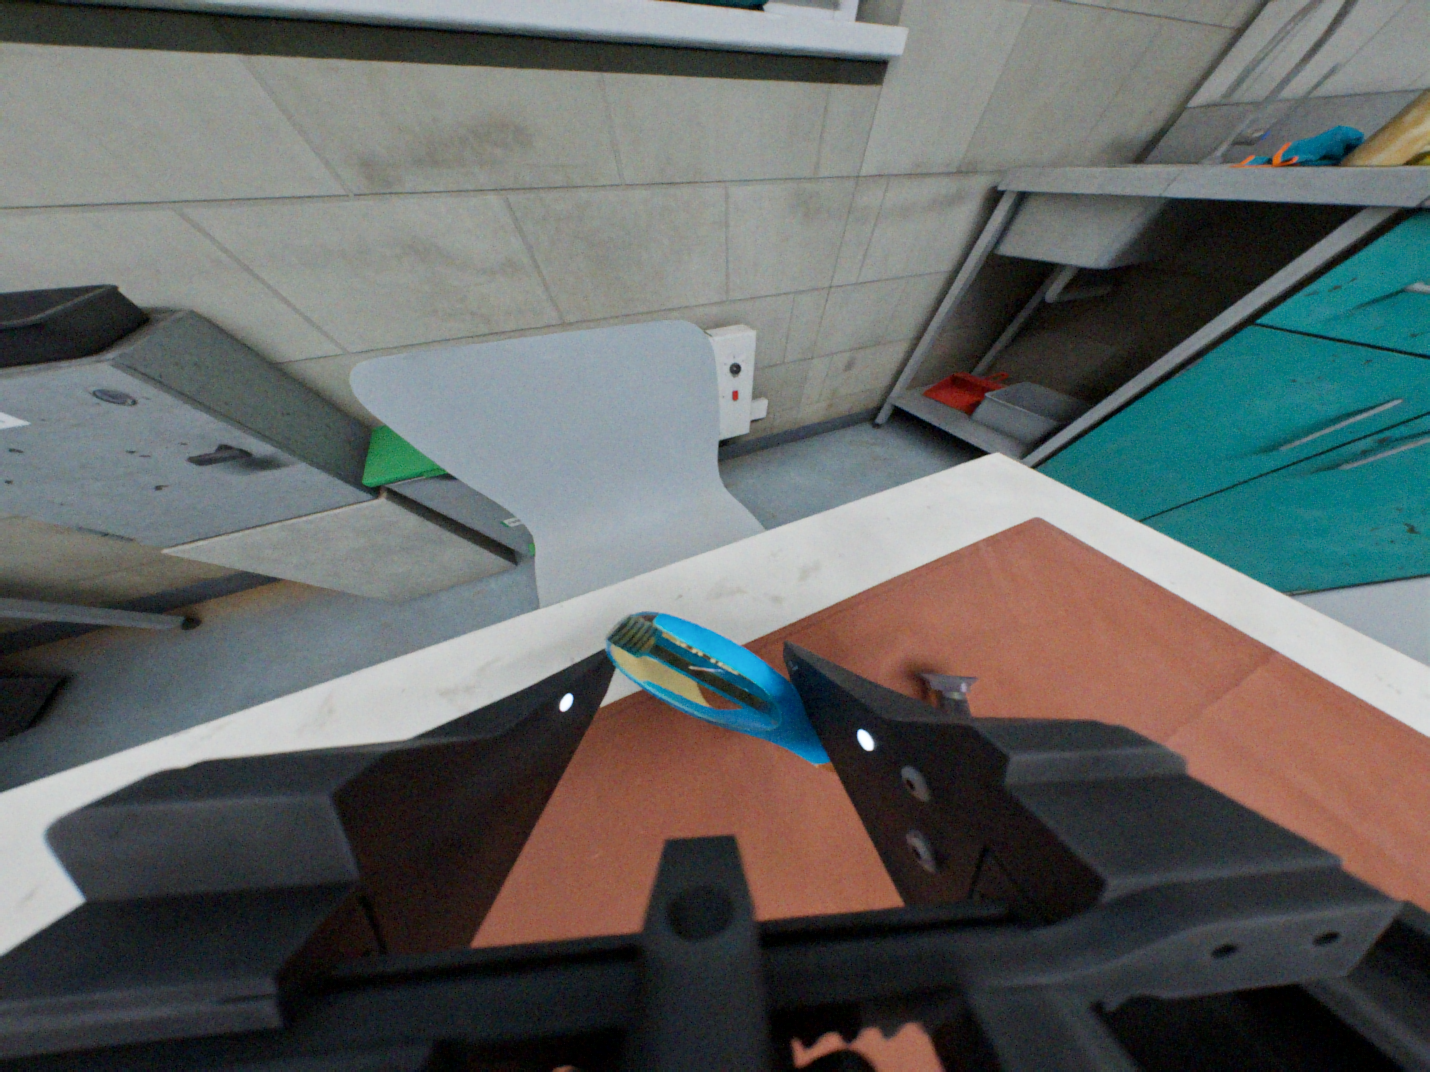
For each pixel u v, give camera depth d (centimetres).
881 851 6.4
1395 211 47.8
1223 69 75.9
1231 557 78.8
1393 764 13.9
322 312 55.1
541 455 45.8
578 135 49.6
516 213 54.0
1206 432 72.4
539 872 12.1
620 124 50.2
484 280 59.6
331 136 41.9
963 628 18.1
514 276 60.8
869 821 6.7
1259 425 66.3
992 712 15.4
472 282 59.2
